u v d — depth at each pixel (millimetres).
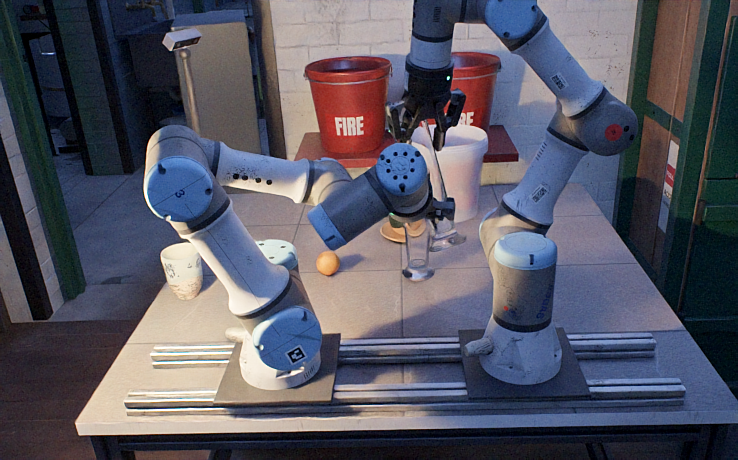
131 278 2999
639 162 2239
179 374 1117
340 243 833
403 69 2236
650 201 2153
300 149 2149
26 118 2519
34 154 2574
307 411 1010
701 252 1859
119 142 4230
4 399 2240
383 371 1099
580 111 881
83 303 2811
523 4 806
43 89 5495
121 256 3212
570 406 994
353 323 1237
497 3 806
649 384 995
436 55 969
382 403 1006
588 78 878
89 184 4188
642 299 1268
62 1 3874
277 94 2273
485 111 2045
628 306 1248
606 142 891
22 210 2526
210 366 1129
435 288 1342
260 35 2190
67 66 4030
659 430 1018
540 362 985
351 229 825
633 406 993
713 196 1787
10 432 2087
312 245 1552
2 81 2434
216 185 782
